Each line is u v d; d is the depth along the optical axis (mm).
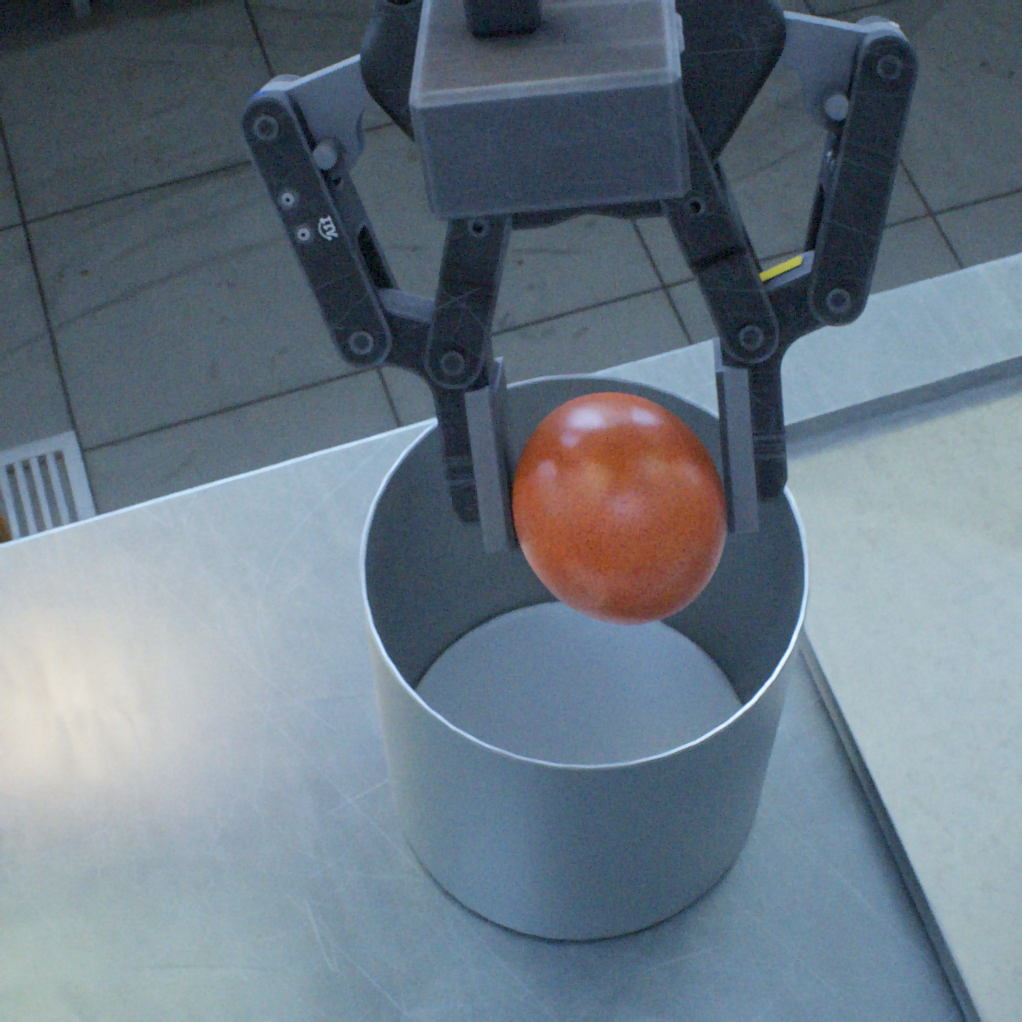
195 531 774
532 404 636
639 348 1937
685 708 729
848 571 760
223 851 704
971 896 691
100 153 2076
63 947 685
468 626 741
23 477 1860
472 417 409
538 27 311
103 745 726
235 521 776
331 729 729
